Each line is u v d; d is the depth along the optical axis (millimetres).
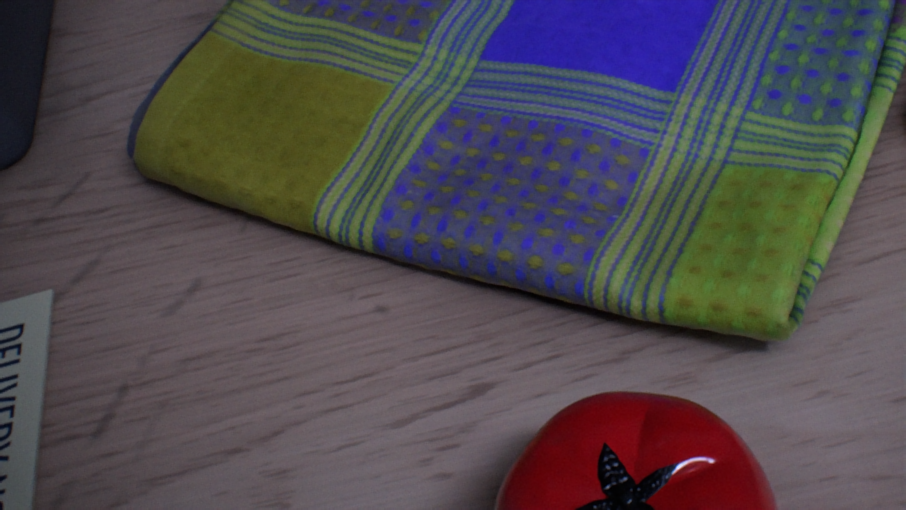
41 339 346
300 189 349
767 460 283
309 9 406
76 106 418
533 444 248
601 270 307
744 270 295
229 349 334
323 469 302
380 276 342
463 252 324
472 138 357
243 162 358
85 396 331
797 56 353
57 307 355
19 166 402
